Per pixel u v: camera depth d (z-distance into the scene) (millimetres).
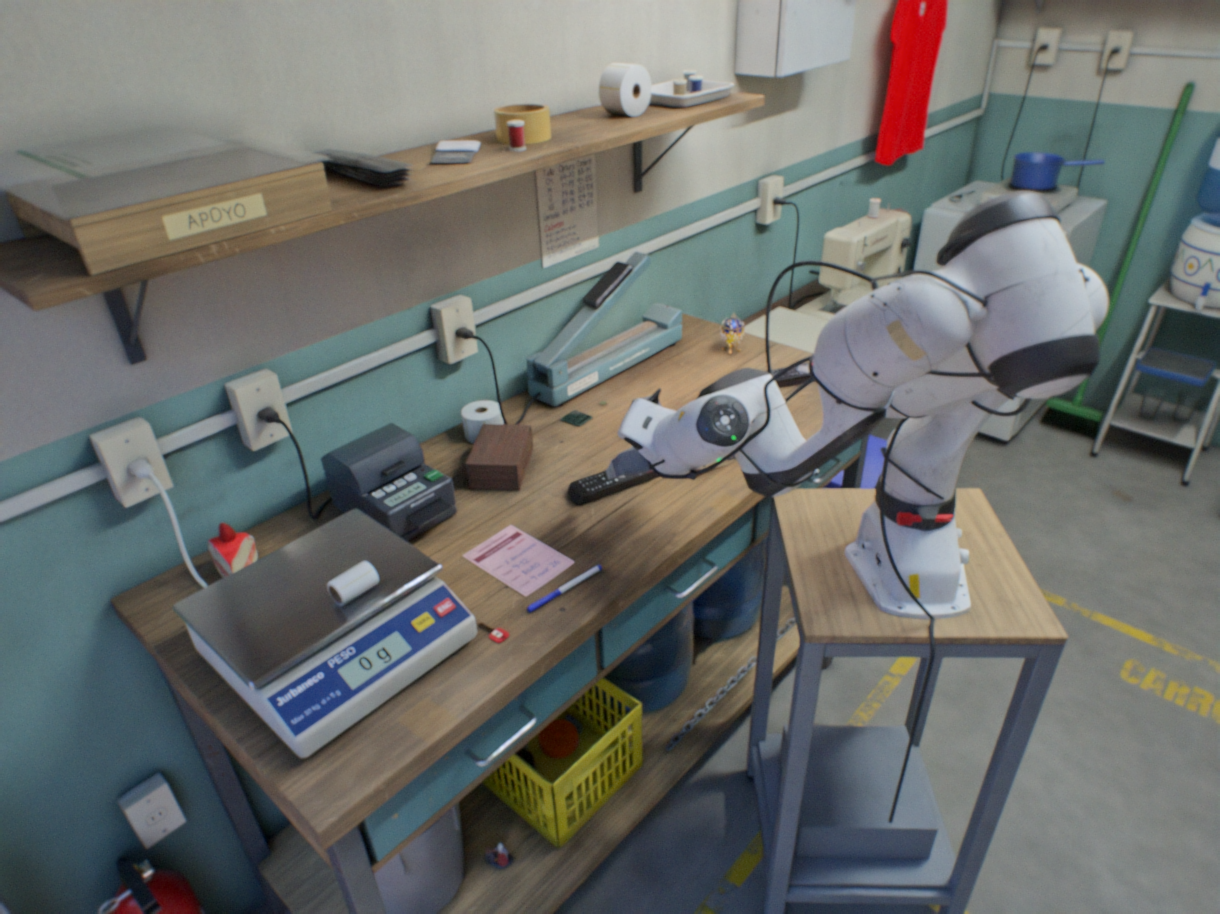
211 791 1548
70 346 1110
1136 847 1802
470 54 1414
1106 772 1961
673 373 1843
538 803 1611
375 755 1009
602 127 1479
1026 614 1249
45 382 1103
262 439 1333
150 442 1199
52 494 1145
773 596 1648
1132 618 2383
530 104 1428
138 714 1378
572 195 1705
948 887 1596
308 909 1555
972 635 1216
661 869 1792
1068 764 1982
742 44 1921
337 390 1449
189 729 1423
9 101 972
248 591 1122
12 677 1204
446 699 1079
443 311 1518
